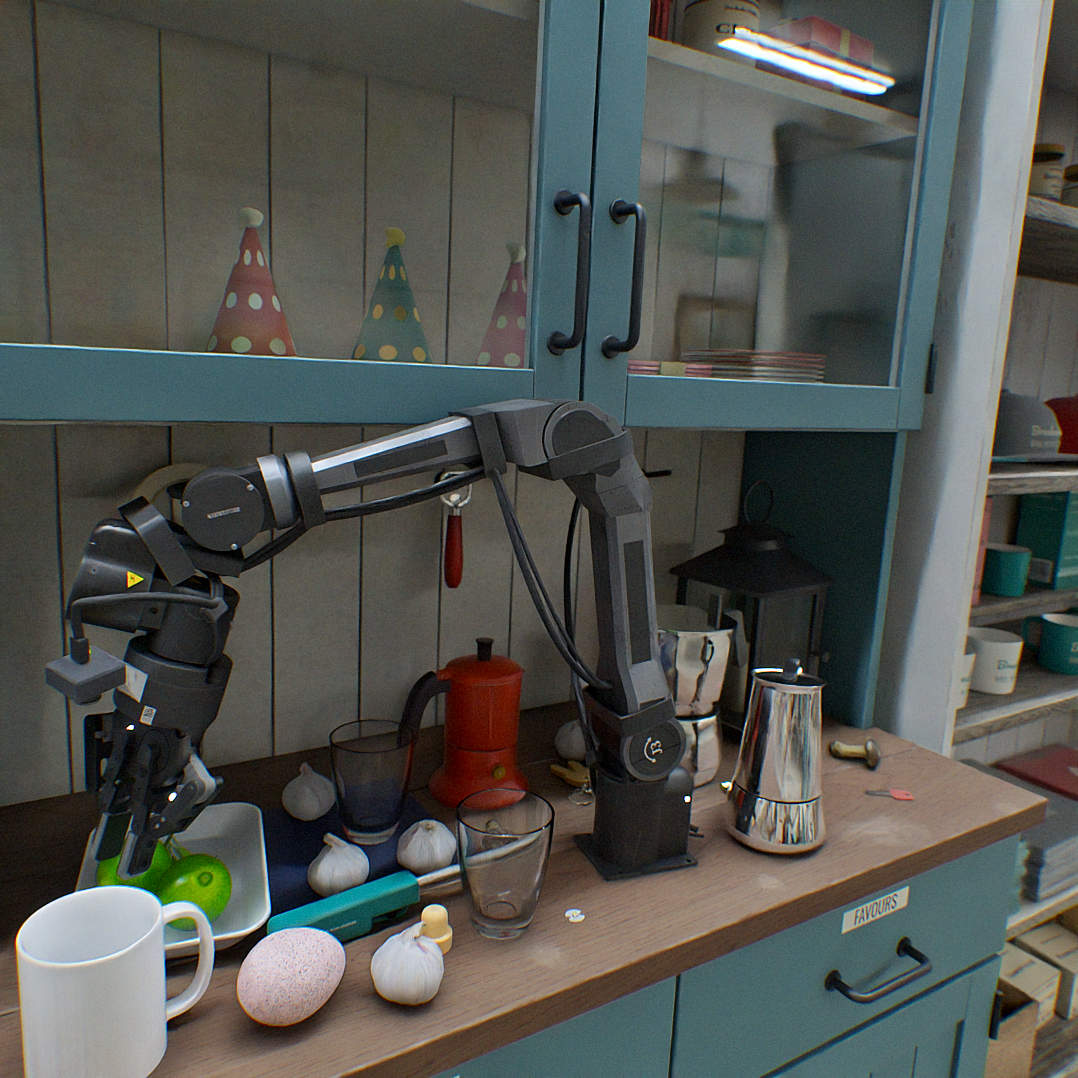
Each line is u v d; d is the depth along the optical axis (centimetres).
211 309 90.4
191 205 87.7
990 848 99.2
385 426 75.1
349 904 69.5
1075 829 150.7
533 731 112.8
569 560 90.4
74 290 83.7
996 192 107.7
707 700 97.3
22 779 88.7
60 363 59.8
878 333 112.6
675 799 82.6
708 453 129.7
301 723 103.4
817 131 107.0
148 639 64.8
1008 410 141.9
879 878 85.3
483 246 105.1
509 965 68.0
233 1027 60.4
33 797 89.6
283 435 96.5
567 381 81.4
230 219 89.8
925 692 119.6
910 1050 99.1
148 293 87.1
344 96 93.6
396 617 107.5
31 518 85.1
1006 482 115.8
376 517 103.9
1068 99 160.2
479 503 110.9
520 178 106.0
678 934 72.8
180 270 88.2
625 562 76.2
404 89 96.8
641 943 71.5
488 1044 62.9
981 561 151.5
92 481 87.4
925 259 104.9
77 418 60.9
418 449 68.4
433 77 93.8
